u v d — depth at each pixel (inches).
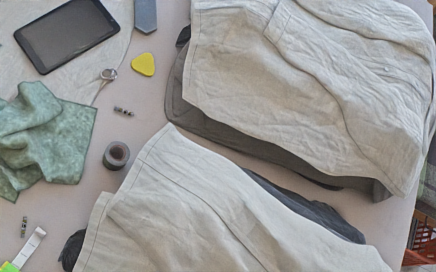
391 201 33.97
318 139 30.48
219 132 34.87
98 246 29.01
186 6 38.58
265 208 27.00
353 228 30.50
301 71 30.37
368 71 30.31
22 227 33.71
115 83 36.66
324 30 31.87
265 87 30.98
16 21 38.11
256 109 31.29
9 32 37.84
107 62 37.08
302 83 30.13
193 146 30.38
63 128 35.37
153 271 26.01
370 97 29.31
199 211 25.83
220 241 25.58
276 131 30.86
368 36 31.09
